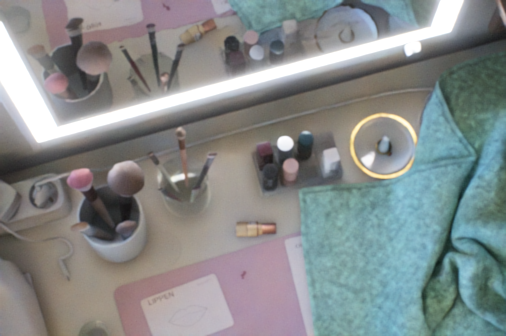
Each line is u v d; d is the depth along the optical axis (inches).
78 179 54.76
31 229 61.45
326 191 60.98
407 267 59.60
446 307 59.42
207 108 63.15
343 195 61.15
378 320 59.60
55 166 62.39
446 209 59.75
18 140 59.47
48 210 60.04
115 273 60.79
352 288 60.24
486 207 58.97
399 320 58.71
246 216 61.61
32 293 59.56
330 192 60.98
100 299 60.42
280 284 60.53
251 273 60.70
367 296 60.12
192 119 64.19
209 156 56.08
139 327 59.94
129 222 54.38
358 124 62.31
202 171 58.29
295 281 60.52
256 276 60.65
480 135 60.39
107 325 60.04
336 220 61.07
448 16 55.56
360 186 61.70
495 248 58.91
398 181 61.36
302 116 63.11
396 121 62.52
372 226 61.13
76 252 61.10
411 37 56.97
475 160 60.72
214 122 63.03
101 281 60.68
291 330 59.87
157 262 60.95
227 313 60.07
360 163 61.90
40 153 62.38
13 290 58.03
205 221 61.54
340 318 59.81
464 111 59.79
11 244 61.22
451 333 59.57
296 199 61.85
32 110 51.98
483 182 59.24
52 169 62.34
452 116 59.67
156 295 60.34
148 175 62.24
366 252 60.76
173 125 64.25
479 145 60.55
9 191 58.81
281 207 61.74
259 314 60.11
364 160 62.12
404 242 60.22
